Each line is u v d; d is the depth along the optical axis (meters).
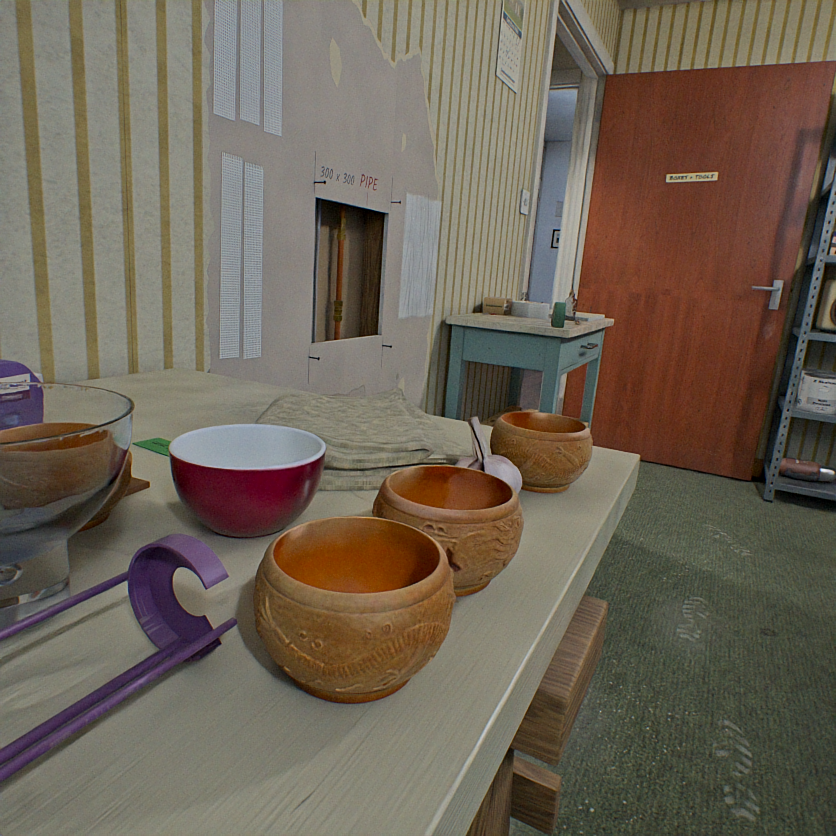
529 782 0.521
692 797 1.199
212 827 0.193
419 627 0.238
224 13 0.946
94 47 0.776
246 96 1.017
